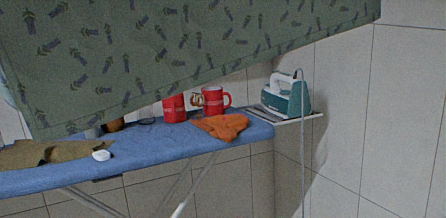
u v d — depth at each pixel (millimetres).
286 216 2212
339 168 1736
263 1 499
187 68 455
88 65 378
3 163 1282
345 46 1522
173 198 1972
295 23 540
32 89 358
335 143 1715
